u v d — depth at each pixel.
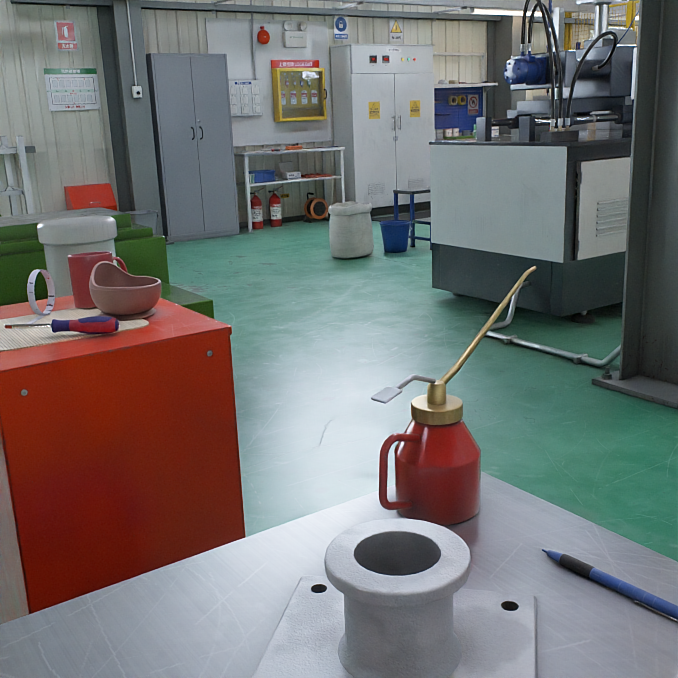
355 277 6.195
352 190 9.514
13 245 3.337
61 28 7.730
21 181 7.802
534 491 2.658
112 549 1.348
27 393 1.219
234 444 1.442
